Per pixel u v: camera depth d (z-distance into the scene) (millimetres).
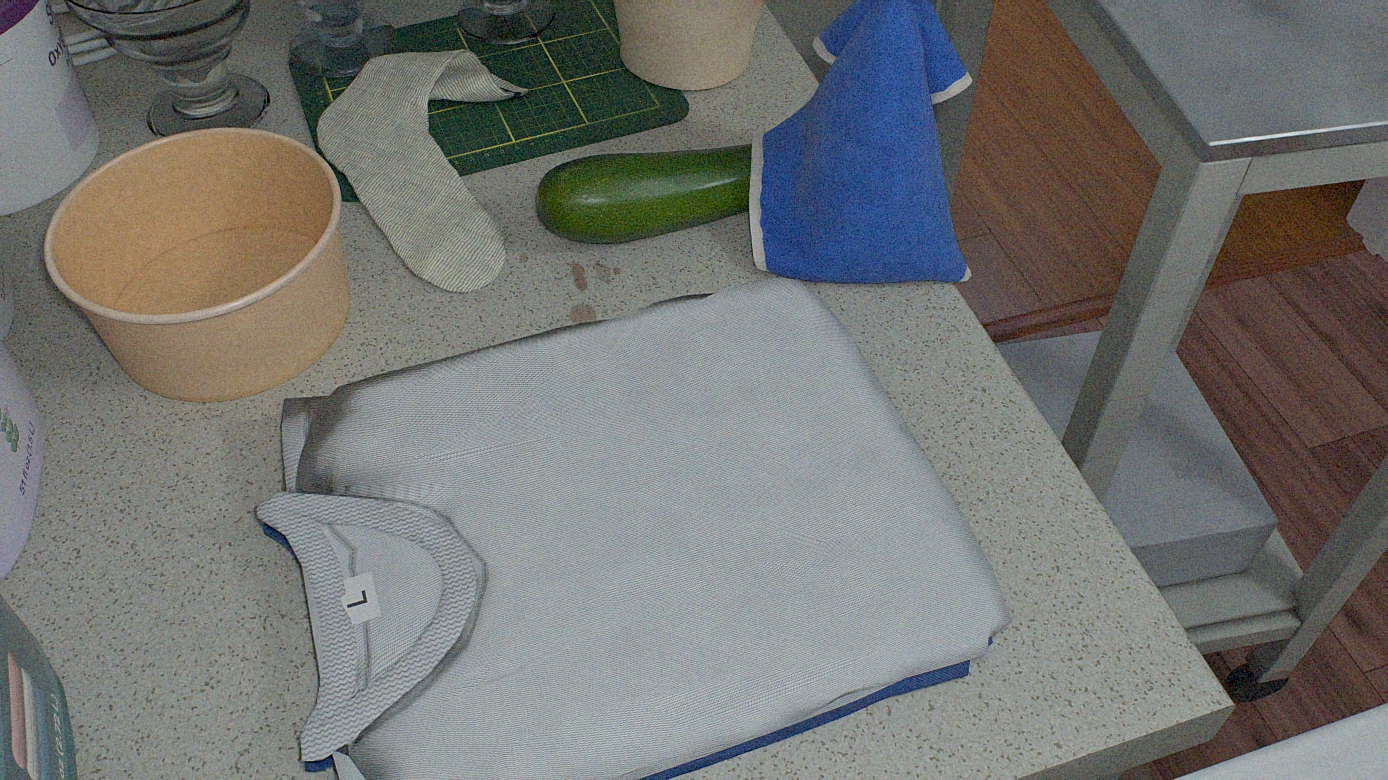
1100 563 581
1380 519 1208
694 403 604
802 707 496
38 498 604
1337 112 794
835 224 678
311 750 487
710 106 817
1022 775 512
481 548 553
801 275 697
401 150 776
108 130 799
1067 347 1483
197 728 525
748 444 589
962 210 2134
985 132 2279
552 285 704
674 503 567
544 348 625
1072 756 518
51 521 595
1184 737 546
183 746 519
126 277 692
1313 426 1816
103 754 517
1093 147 2251
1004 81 2386
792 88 830
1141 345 916
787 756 518
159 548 585
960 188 2173
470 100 806
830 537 550
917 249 682
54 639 553
